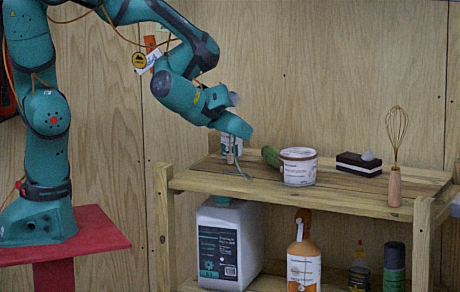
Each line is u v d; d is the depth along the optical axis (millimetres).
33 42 3190
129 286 4155
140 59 3909
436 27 3483
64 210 3330
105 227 3417
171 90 3225
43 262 3364
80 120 4065
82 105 4047
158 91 3237
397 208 3263
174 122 3918
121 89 3969
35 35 3188
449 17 3460
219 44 3781
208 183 3478
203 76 3833
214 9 3758
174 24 3242
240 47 3754
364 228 3737
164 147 3958
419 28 3504
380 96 3606
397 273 3376
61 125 3198
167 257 3559
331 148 3714
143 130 3976
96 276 4202
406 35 3526
